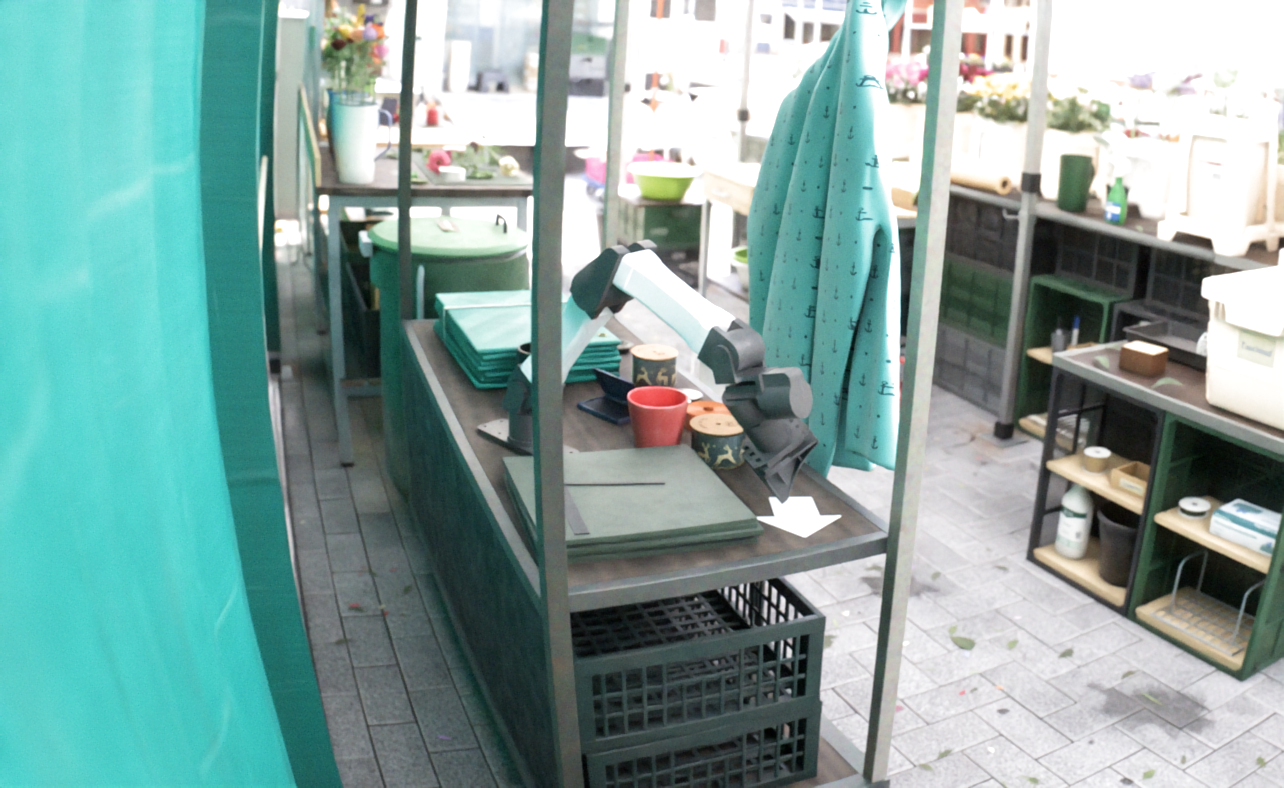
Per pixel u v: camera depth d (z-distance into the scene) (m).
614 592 1.202
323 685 1.671
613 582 1.216
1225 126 2.981
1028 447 3.541
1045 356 3.631
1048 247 4.218
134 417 0.578
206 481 0.817
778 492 1.444
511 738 1.428
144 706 0.402
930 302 1.381
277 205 5.969
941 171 1.369
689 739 1.302
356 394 2.772
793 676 1.395
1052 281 3.635
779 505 1.512
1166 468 2.299
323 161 3.098
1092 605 2.406
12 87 0.252
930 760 1.746
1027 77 4.247
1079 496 2.600
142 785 0.264
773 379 1.367
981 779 1.681
